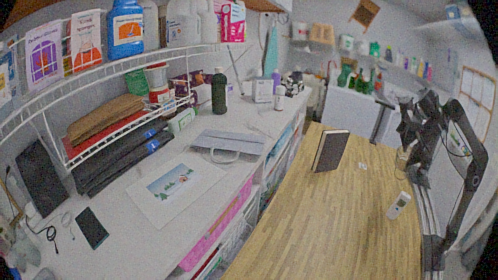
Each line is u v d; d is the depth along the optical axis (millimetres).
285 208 620
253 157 604
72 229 274
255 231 539
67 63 285
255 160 590
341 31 1985
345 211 583
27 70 138
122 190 439
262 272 412
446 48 711
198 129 761
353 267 378
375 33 1689
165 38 610
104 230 305
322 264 413
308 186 713
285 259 445
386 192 635
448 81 840
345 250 440
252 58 1565
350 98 1723
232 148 600
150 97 557
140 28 365
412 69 1427
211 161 580
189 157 592
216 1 643
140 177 495
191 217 394
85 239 268
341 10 1795
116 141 526
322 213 588
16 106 146
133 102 479
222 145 617
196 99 876
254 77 1011
